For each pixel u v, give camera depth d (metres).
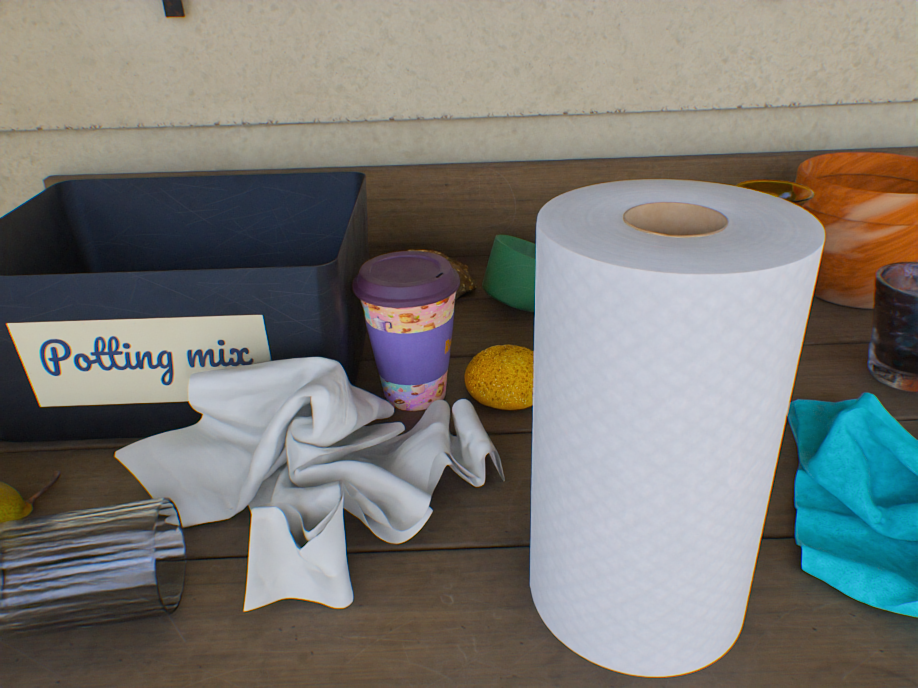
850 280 0.738
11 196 0.896
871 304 0.747
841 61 0.841
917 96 0.858
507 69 0.837
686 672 0.393
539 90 0.846
